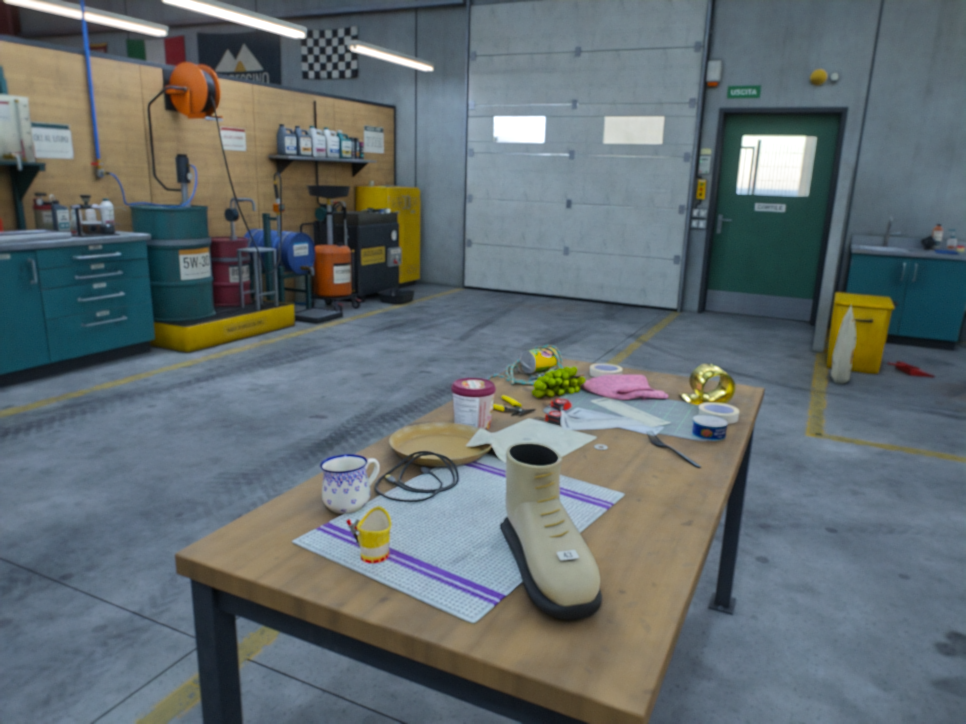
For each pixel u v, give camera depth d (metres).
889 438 4.117
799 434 4.131
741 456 1.737
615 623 1.039
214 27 9.801
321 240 7.685
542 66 7.897
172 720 1.852
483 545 1.239
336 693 1.967
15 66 4.801
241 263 6.118
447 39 8.378
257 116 6.825
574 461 1.625
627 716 0.871
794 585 2.574
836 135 7.016
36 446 3.582
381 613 1.044
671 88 7.369
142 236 5.148
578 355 5.783
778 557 2.763
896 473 3.616
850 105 6.776
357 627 1.038
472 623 1.028
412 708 1.922
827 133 7.045
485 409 1.782
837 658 2.185
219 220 6.580
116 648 2.118
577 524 1.325
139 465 3.400
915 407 4.717
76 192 5.307
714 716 1.930
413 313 7.260
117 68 5.465
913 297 6.391
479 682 0.961
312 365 5.222
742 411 2.022
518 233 8.457
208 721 1.272
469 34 8.191
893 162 6.727
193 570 1.172
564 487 1.481
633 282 7.988
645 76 7.453
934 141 6.553
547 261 8.376
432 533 1.274
